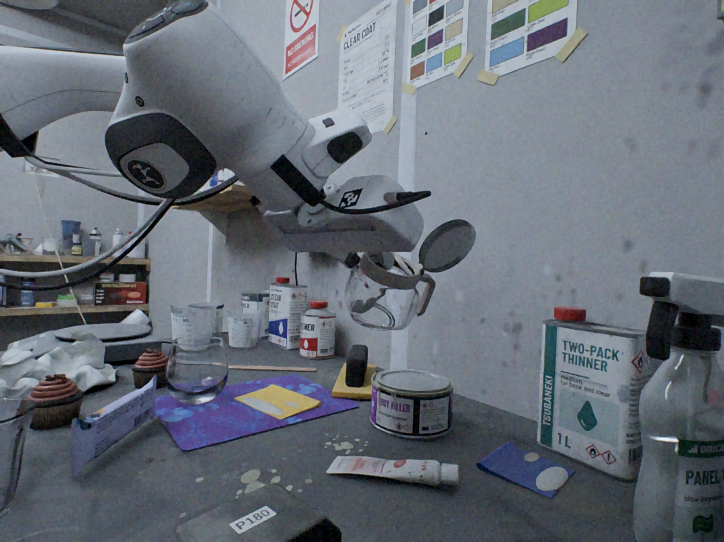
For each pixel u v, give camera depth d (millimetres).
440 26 768
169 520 343
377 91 908
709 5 459
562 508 383
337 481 414
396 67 862
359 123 362
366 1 948
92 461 434
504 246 654
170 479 406
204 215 1560
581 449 472
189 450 465
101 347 737
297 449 481
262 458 456
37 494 372
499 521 360
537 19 617
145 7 2540
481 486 416
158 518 345
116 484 393
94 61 414
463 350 712
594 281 547
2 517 338
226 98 307
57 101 427
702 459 307
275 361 891
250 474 421
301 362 892
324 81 1081
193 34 284
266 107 326
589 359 467
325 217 407
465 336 709
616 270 527
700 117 463
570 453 483
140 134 327
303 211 441
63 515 344
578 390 477
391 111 870
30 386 590
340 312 1001
